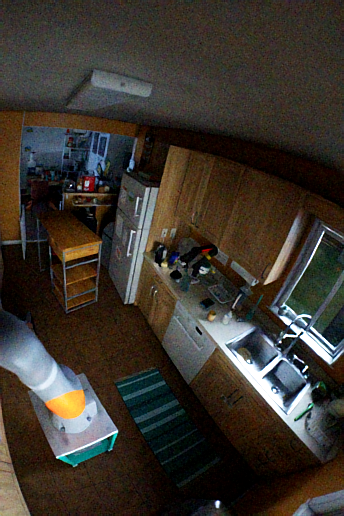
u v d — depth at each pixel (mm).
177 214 2413
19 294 2500
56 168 6077
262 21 176
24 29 250
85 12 225
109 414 1542
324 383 1101
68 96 1275
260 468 1010
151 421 1562
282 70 311
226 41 281
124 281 2795
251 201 1555
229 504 801
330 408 902
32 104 1762
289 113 572
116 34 327
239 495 885
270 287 1760
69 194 3284
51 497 670
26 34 277
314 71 248
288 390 1334
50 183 4697
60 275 2420
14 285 2606
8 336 357
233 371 1410
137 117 2324
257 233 1531
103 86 667
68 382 591
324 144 714
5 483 488
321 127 537
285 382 1384
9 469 657
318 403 1026
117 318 2671
